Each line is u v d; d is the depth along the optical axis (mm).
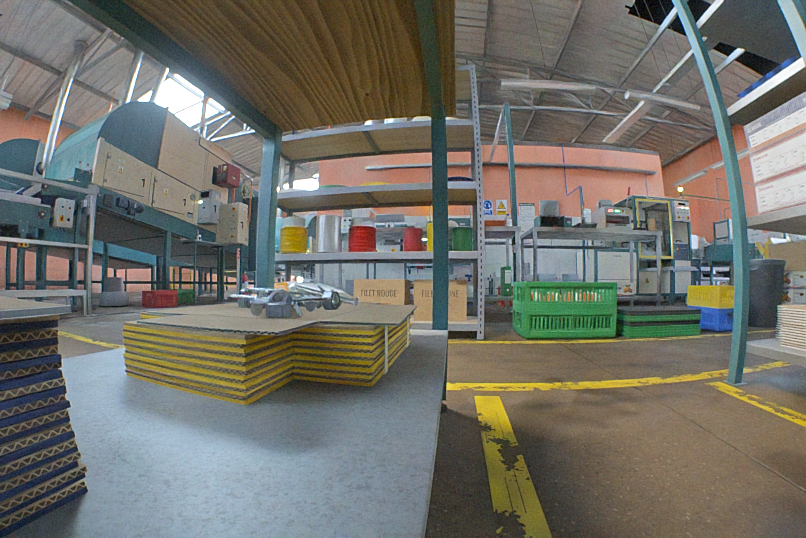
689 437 494
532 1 4638
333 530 124
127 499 114
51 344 104
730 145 700
